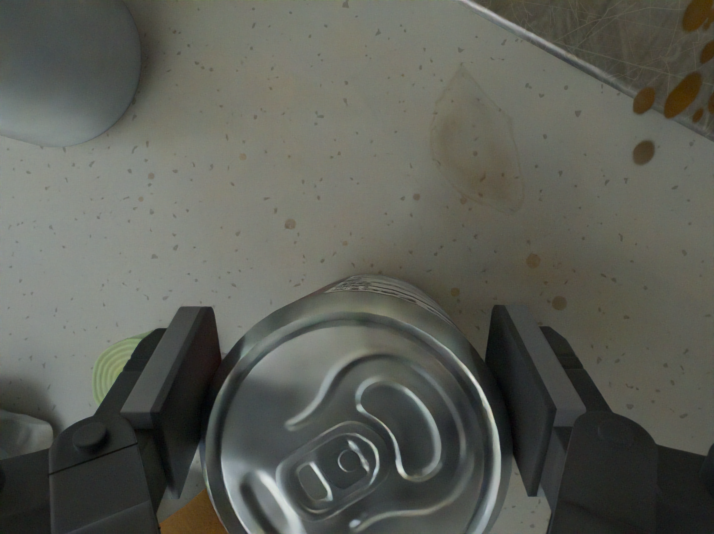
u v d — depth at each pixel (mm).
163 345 104
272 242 195
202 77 195
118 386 99
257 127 194
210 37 195
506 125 187
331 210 193
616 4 178
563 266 186
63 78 154
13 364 205
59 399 204
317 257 194
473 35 187
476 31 186
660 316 184
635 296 185
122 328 201
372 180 191
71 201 201
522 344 104
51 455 77
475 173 188
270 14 192
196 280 198
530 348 103
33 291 204
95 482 73
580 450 78
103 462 76
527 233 187
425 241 190
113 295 201
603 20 179
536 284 187
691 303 183
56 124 170
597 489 72
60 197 201
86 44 157
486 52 186
